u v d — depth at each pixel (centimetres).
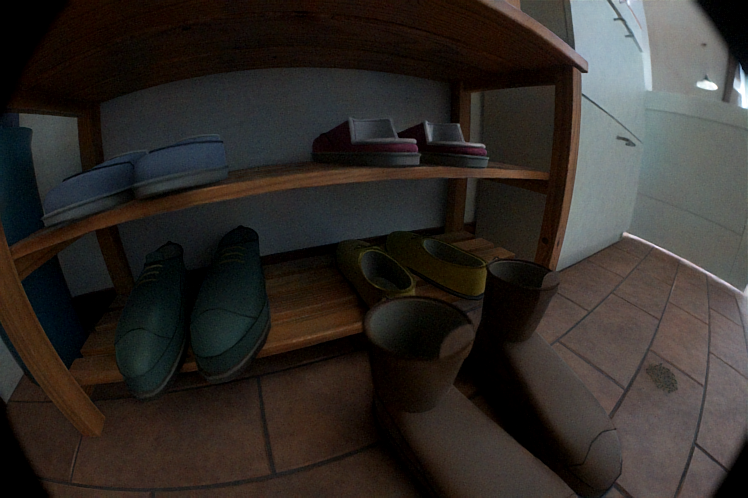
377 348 16.3
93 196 13.3
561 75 28.3
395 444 20.3
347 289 38.6
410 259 42.3
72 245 29.0
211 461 19.0
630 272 57.3
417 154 24.4
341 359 35.4
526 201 53.7
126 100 26.6
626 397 23.1
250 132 40.6
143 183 13.7
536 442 18.9
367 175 24.6
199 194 18.4
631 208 73.4
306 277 42.0
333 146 31.6
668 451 13.3
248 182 20.1
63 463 9.3
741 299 32.4
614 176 54.4
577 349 33.7
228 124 38.2
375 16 21.6
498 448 15.9
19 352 8.2
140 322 19.6
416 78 49.3
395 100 49.6
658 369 24.9
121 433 17.8
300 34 24.9
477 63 35.6
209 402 26.1
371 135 31.5
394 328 23.2
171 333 21.7
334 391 30.1
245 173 28.0
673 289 45.8
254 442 22.4
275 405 27.4
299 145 45.6
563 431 16.7
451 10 19.2
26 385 14.0
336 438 24.1
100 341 22.6
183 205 18.1
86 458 12.1
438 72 43.8
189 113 34.0
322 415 26.8
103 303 35.2
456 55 33.1
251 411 26.1
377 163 25.0
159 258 28.7
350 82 44.4
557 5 28.8
